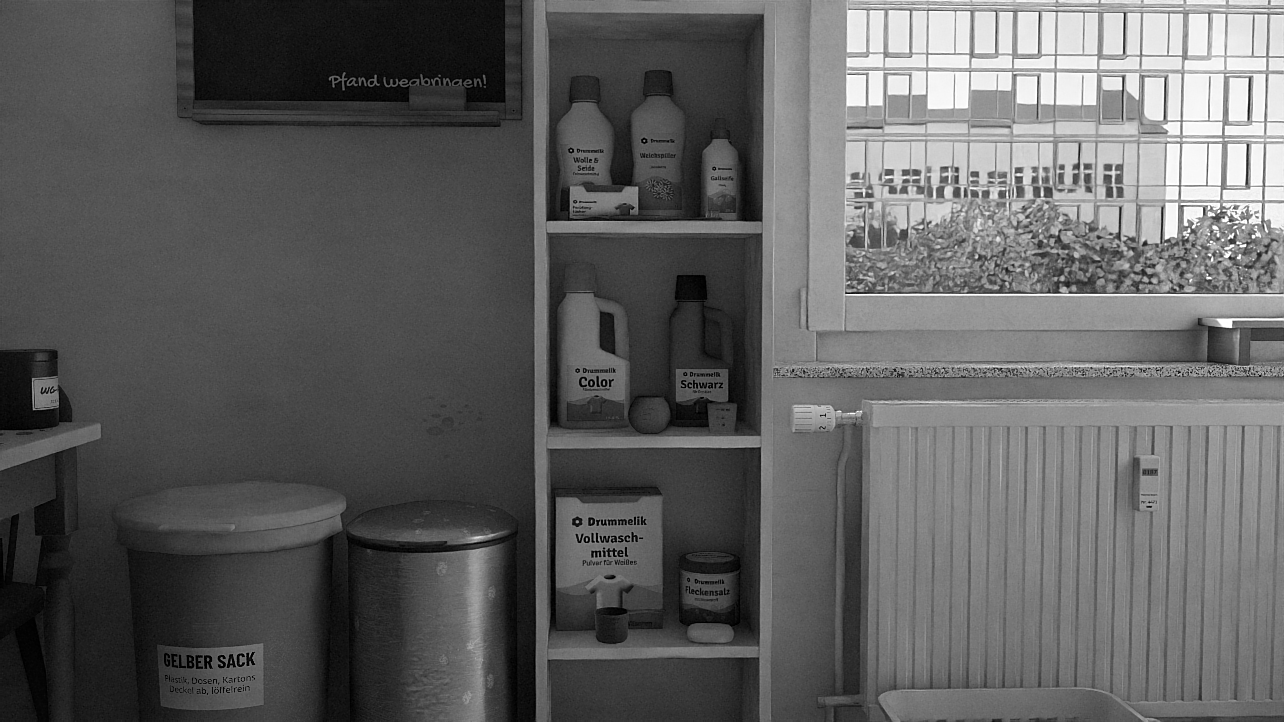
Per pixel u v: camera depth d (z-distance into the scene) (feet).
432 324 7.679
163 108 7.535
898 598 7.539
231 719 6.510
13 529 7.275
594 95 7.308
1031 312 8.204
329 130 7.585
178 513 6.453
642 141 7.301
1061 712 7.443
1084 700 7.442
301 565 6.664
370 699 6.753
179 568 6.421
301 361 7.658
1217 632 7.653
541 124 6.827
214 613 6.439
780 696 7.929
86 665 7.708
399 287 7.658
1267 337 8.167
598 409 7.310
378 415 7.697
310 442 7.689
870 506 7.514
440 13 7.538
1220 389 7.938
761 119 6.943
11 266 7.550
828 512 7.874
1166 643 7.633
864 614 7.639
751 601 7.386
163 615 6.479
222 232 7.593
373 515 6.939
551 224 6.874
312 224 7.613
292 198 7.599
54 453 6.481
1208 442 7.568
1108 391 7.907
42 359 6.423
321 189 7.604
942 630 7.562
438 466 7.731
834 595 7.906
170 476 7.664
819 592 7.901
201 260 7.597
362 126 7.593
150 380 7.625
